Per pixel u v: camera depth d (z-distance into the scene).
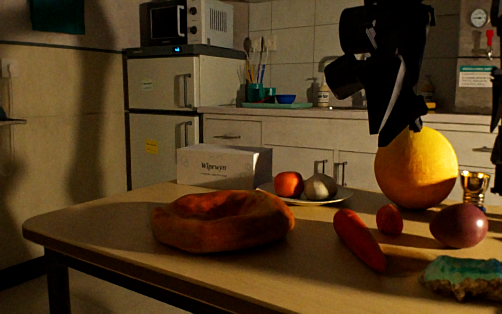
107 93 2.616
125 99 2.739
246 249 0.584
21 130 2.174
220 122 2.302
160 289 0.586
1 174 2.101
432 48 2.189
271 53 2.704
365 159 1.883
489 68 1.784
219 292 0.472
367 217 0.737
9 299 2.042
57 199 2.383
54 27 2.204
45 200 2.321
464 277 0.438
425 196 0.731
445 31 2.146
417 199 0.738
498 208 0.795
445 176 0.722
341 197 0.815
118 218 0.725
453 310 0.425
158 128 2.552
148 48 2.519
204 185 0.959
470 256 0.565
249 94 2.638
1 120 1.794
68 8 2.261
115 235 0.641
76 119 2.446
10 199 2.151
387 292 0.465
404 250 0.586
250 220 0.563
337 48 2.465
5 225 2.137
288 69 2.651
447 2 2.124
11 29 2.082
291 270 0.518
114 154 2.698
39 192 2.287
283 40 2.648
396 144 0.753
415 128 0.567
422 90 2.136
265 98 2.399
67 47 2.362
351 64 0.571
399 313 0.421
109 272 0.644
